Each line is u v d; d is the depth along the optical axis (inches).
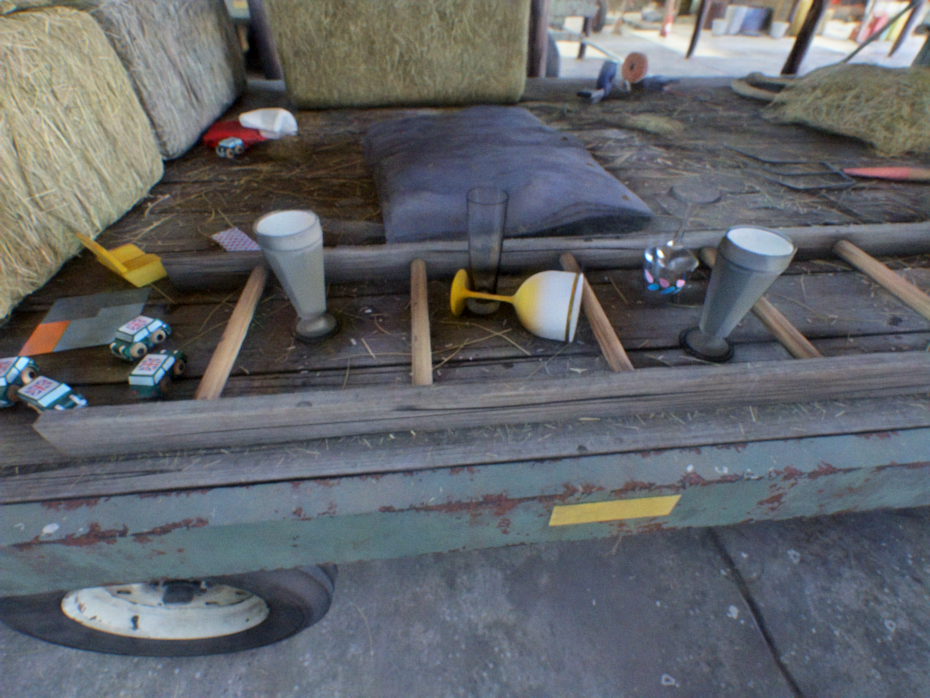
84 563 19.88
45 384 22.44
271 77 114.38
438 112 64.71
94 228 34.81
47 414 19.80
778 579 51.51
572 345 27.50
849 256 33.03
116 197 37.25
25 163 29.30
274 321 28.91
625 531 23.60
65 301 30.06
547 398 21.64
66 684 43.56
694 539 54.88
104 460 21.11
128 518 18.99
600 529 23.09
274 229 22.82
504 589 50.39
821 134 59.17
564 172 39.91
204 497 19.75
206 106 54.93
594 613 48.69
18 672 44.22
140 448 21.09
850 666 45.35
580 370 25.67
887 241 34.50
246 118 53.71
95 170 35.07
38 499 19.69
